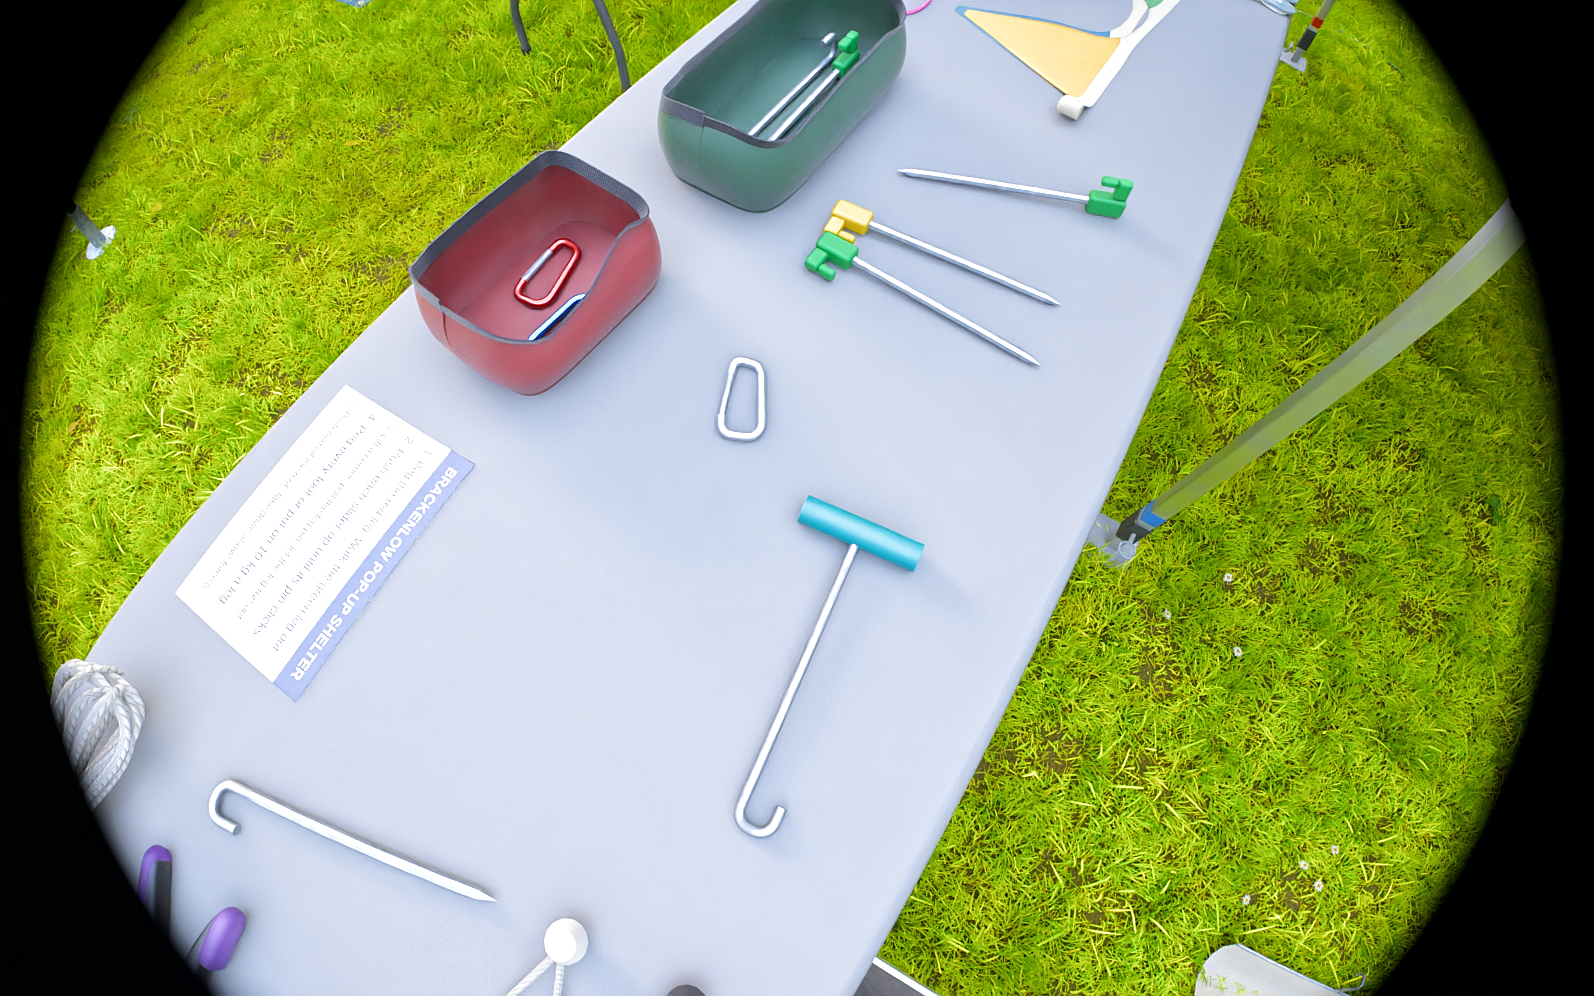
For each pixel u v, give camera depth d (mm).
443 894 390
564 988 372
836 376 546
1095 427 533
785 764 429
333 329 1410
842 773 427
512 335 548
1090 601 1218
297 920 377
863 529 471
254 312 1448
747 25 638
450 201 1579
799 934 389
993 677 454
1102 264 602
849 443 522
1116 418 537
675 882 399
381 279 1491
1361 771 1097
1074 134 673
